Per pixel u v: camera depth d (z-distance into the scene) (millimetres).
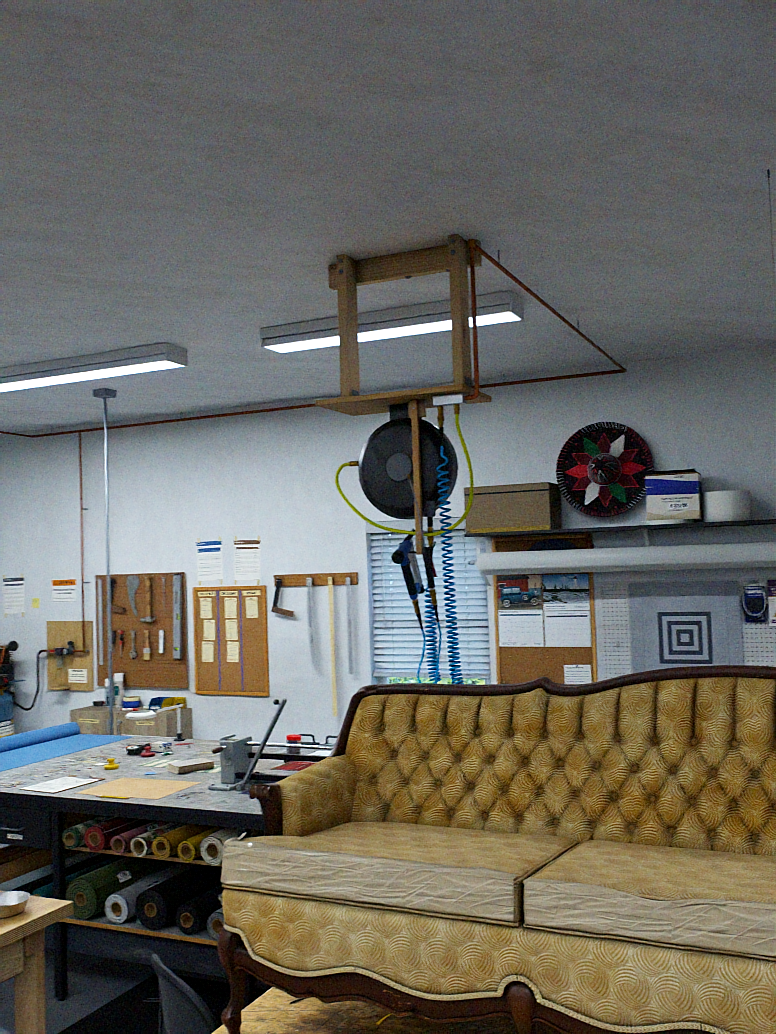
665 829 2463
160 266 3707
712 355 5617
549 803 2598
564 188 3064
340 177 2920
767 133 2708
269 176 2894
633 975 1928
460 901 2118
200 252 3561
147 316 4420
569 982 1995
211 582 6971
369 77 2327
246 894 2352
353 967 2190
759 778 2427
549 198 3145
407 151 2752
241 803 4107
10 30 2072
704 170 2956
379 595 6474
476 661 6170
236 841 2412
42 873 4720
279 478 6767
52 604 7564
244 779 4345
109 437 7384
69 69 2241
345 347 3617
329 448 6614
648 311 4632
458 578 6257
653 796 2516
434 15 2072
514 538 6048
